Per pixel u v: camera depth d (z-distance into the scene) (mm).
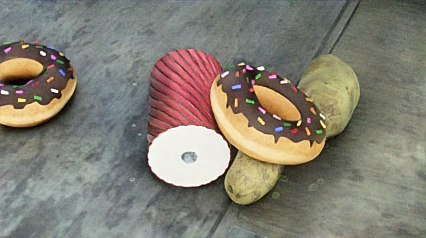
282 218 658
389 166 707
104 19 866
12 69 761
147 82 787
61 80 726
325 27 864
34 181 683
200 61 705
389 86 791
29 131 730
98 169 695
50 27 853
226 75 644
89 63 807
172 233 643
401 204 673
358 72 807
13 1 888
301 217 660
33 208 660
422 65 818
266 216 660
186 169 669
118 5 887
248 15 878
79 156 707
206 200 671
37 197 669
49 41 834
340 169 703
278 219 657
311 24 868
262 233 650
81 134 728
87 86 780
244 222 658
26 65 761
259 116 621
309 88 710
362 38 851
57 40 835
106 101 764
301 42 843
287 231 649
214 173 673
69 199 668
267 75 674
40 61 753
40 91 713
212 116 656
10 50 759
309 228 651
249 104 623
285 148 627
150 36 845
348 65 748
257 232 650
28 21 860
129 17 870
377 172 701
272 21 871
